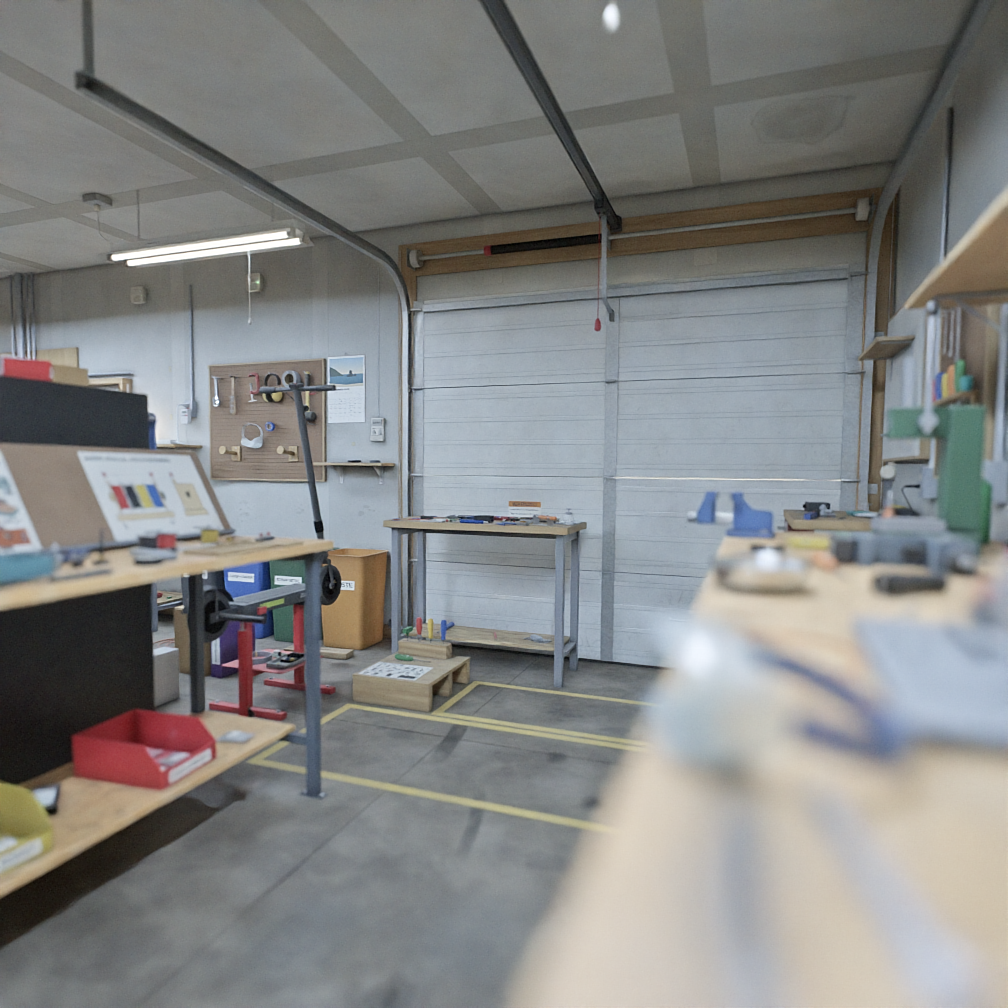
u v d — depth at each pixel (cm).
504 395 396.3
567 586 389.4
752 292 347.1
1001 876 29.9
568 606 389.8
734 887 27.4
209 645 355.7
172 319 488.2
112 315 508.1
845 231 335.7
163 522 212.2
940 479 153.8
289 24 231.0
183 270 482.5
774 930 26.2
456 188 364.1
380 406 433.0
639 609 375.4
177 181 358.8
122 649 226.0
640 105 279.9
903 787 38.3
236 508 477.2
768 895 28.4
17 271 527.5
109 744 186.6
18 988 141.7
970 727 43.2
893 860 31.0
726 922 26.6
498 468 400.3
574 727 289.1
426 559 420.0
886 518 157.0
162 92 273.8
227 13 225.8
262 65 254.8
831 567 121.1
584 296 373.9
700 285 352.5
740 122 292.9
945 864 30.7
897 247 328.1
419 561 401.0
